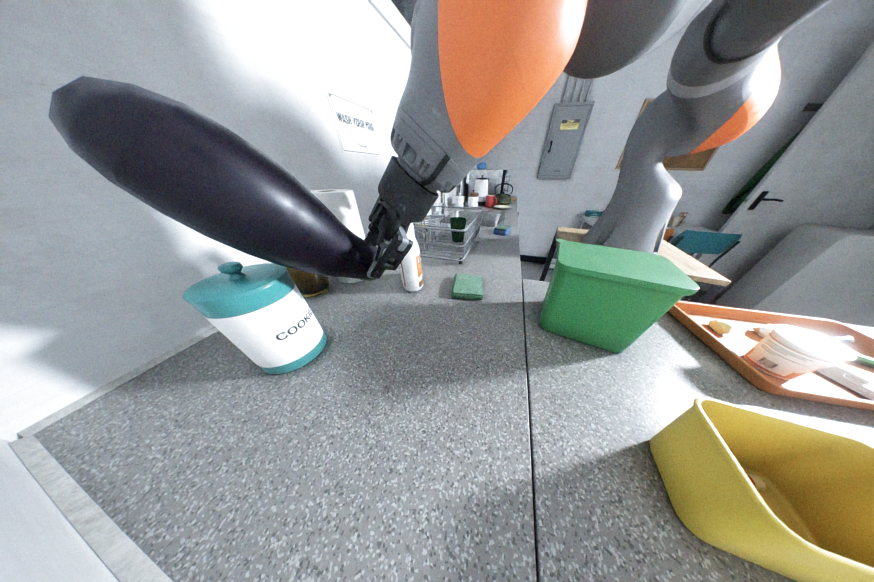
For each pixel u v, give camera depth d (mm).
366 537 156
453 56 142
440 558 148
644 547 151
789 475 170
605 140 1870
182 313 320
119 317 262
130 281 266
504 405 248
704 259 1890
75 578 117
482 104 161
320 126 491
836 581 111
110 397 249
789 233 1460
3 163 179
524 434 221
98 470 186
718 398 255
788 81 1380
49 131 198
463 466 196
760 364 285
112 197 242
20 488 156
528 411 243
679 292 225
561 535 158
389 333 358
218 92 314
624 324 284
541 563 146
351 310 416
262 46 355
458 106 161
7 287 191
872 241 1115
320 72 465
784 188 1461
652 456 202
